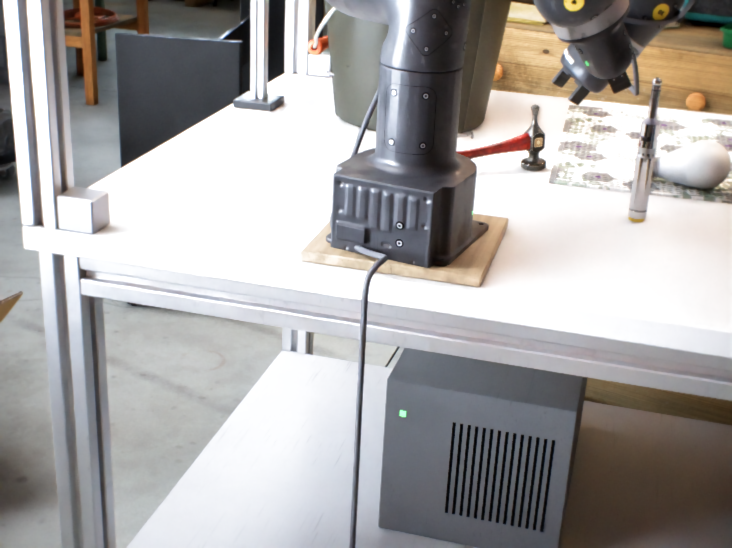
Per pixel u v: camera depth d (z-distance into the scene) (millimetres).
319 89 1707
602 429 1770
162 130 2499
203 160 1322
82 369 1145
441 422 1404
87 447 1182
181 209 1152
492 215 1181
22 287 2761
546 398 1374
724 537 1509
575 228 1155
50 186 1060
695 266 1067
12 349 2440
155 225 1103
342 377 1896
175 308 1085
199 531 1466
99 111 4434
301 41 1777
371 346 2539
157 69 2444
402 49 978
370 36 1419
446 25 968
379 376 1905
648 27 1226
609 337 961
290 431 1719
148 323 2599
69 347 1152
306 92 1684
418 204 982
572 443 1365
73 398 1164
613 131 1535
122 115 2495
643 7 1211
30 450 2058
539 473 1393
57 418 1179
